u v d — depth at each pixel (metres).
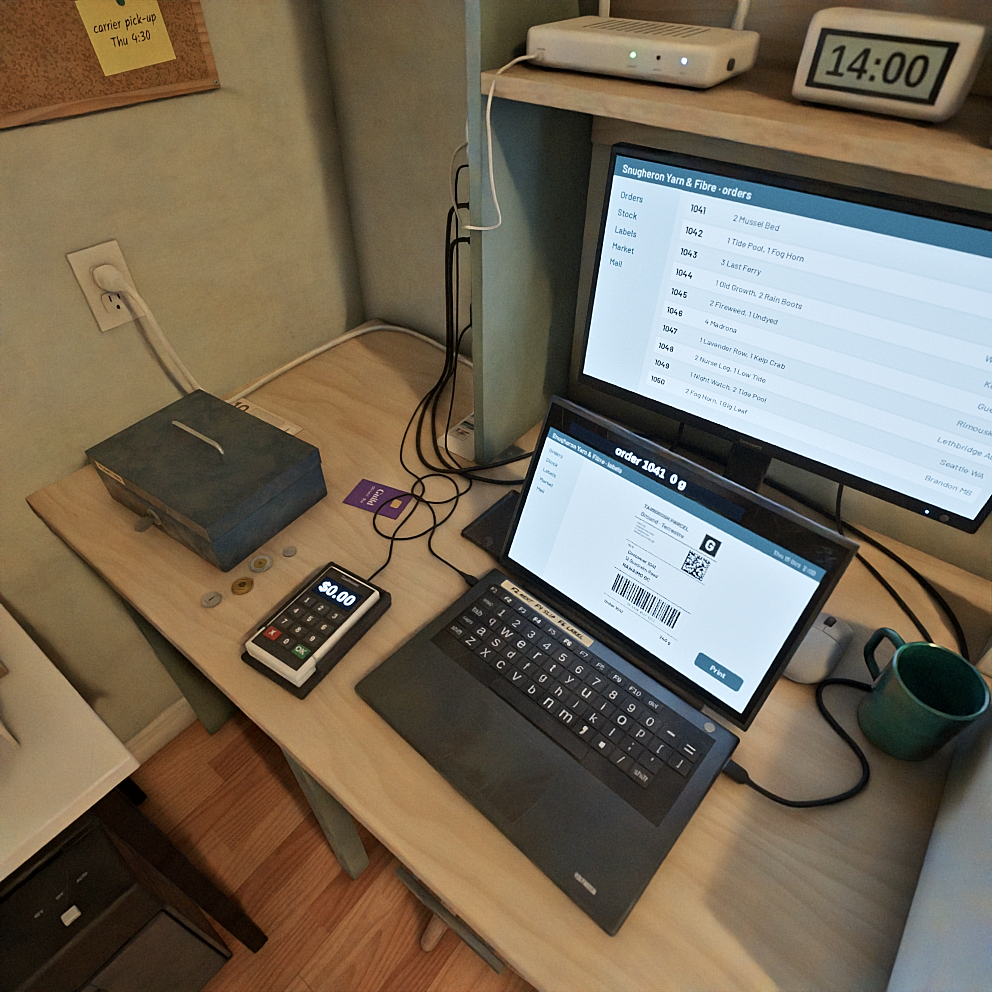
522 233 0.759
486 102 0.618
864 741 0.633
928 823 0.576
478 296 0.754
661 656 0.659
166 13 0.796
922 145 0.424
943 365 0.605
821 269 0.625
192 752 1.369
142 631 1.125
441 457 0.942
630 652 0.682
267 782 1.324
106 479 0.840
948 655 0.601
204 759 1.358
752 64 0.587
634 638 0.675
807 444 0.725
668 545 0.629
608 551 0.674
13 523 0.933
